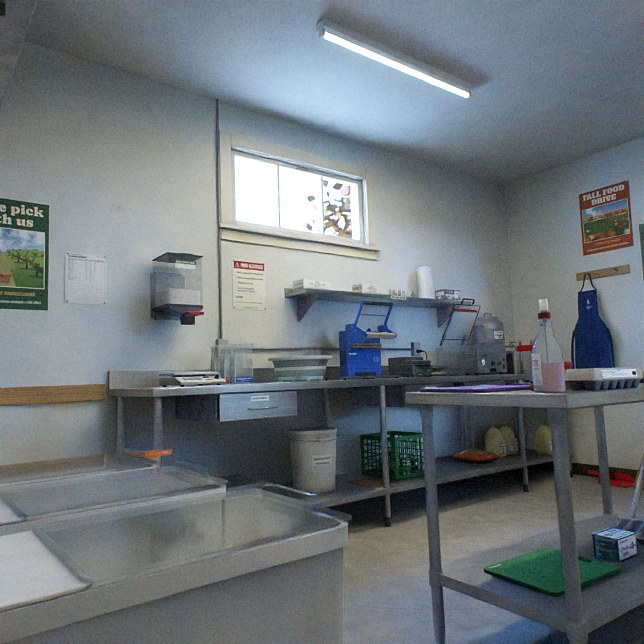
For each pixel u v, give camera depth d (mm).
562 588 1749
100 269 3171
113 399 3147
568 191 5095
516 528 3309
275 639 799
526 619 2115
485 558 2074
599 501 3934
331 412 4052
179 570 716
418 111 3996
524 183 5458
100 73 3296
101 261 3179
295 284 3835
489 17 2986
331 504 3156
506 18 3001
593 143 4697
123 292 3240
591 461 4847
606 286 4791
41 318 2971
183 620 721
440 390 1928
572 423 4990
